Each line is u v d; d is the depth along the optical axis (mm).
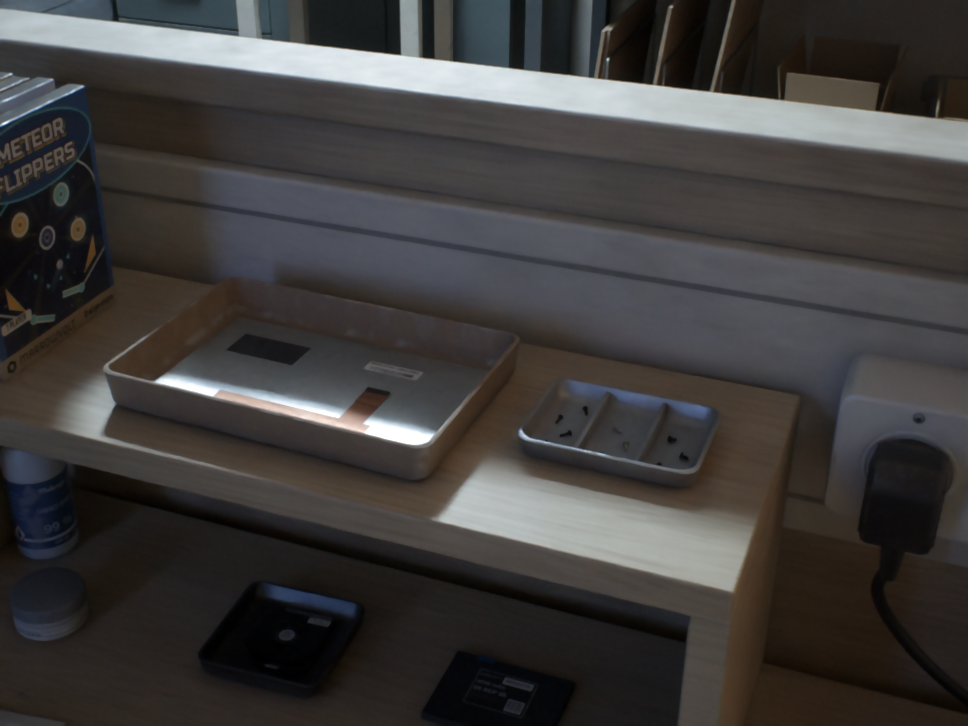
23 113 647
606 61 2986
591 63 3501
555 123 651
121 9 3458
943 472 592
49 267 686
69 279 704
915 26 3233
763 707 719
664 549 550
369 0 3183
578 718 711
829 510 647
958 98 3000
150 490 901
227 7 3337
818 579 732
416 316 690
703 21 3263
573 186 677
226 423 620
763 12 3353
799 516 704
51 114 665
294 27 3142
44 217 675
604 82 687
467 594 802
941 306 622
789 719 711
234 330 710
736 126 627
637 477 591
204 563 828
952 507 621
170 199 762
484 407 641
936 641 722
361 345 695
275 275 760
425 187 710
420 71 703
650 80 3417
